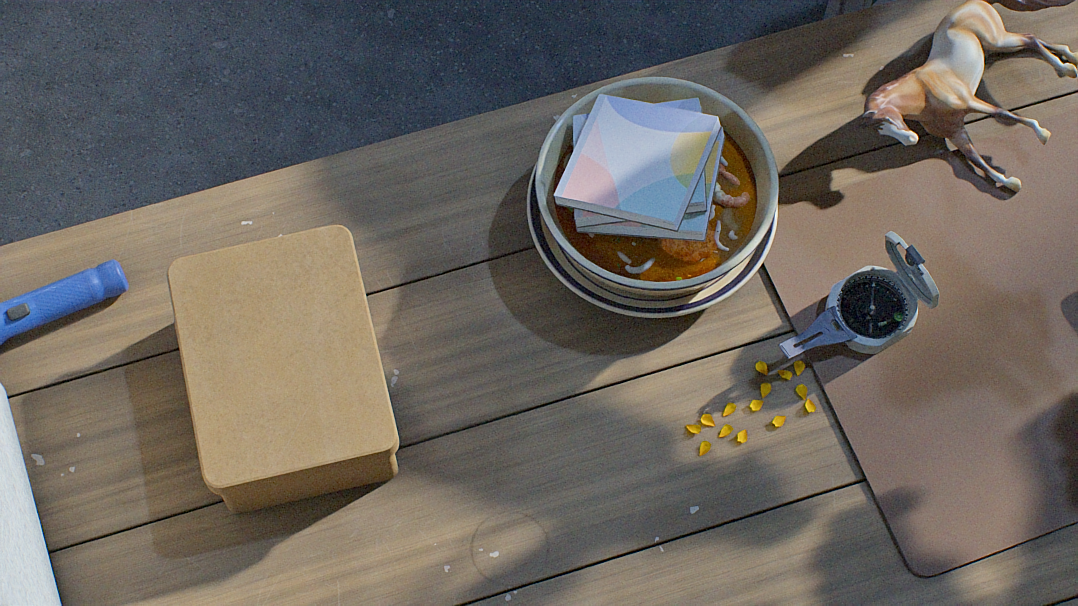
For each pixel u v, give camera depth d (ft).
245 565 4.600
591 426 4.758
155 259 4.959
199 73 8.173
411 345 4.853
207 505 4.679
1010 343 4.842
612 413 4.773
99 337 4.862
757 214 4.796
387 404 4.467
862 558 4.609
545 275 4.940
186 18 8.296
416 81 8.157
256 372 4.502
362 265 4.952
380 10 8.315
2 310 4.771
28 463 4.713
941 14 5.292
